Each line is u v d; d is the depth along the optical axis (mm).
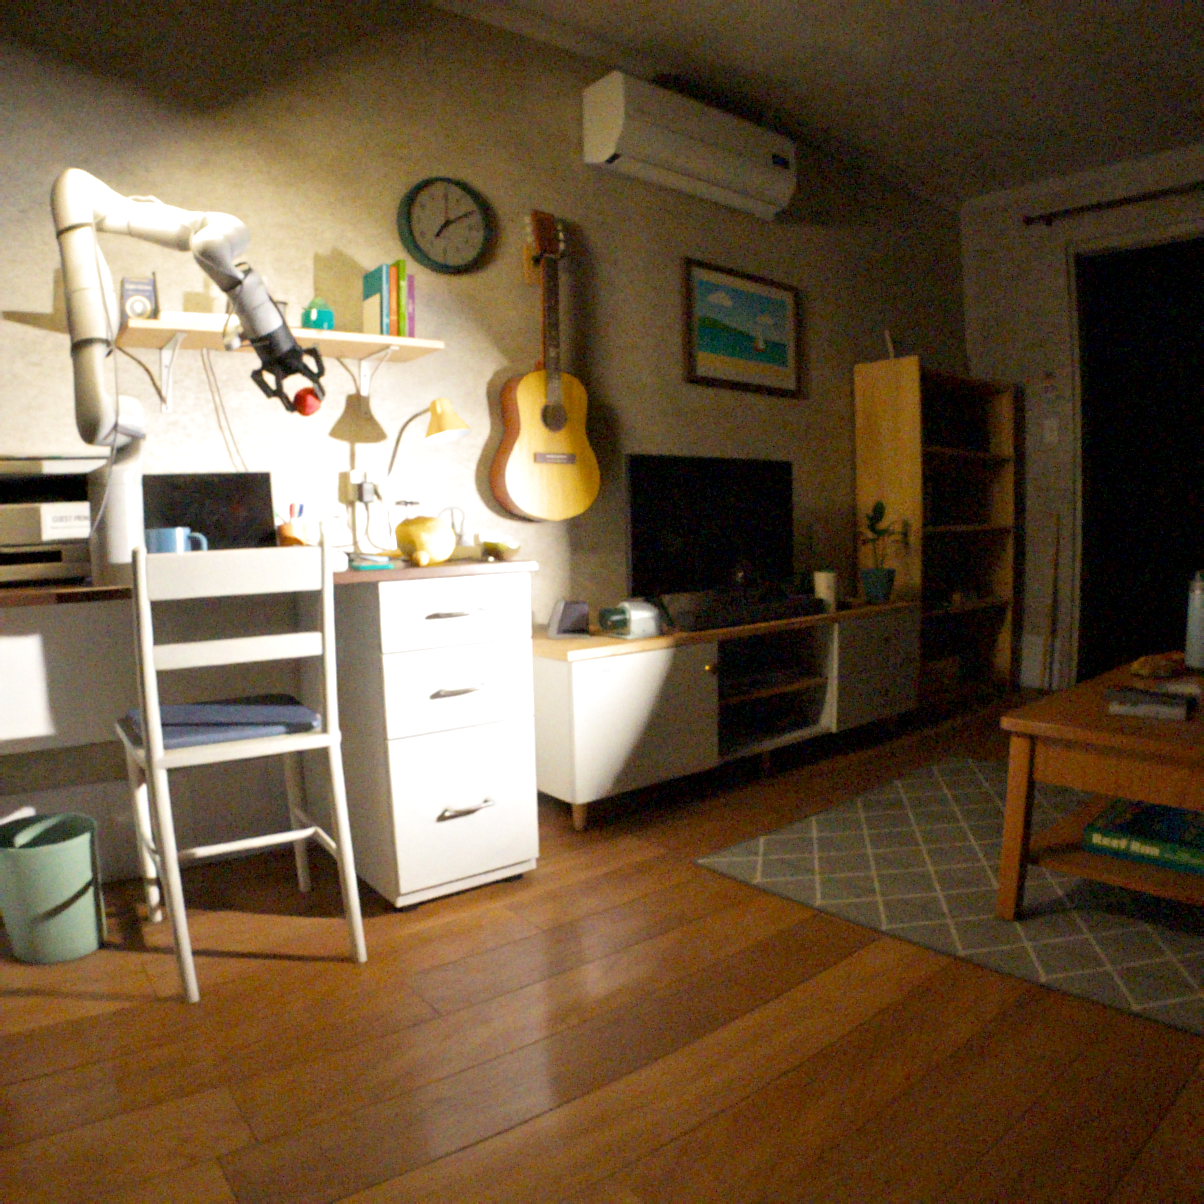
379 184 2175
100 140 1734
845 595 3525
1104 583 5285
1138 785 1408
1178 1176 869
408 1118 1103
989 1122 1027
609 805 2494
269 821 2118
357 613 1760
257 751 1465
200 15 1830
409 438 2299
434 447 2347
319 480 2154
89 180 1319
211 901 1808
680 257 2846
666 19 2405
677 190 2818
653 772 2354
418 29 2189
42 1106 1051
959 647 4048
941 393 3871
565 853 2131
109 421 1323
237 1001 1396
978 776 2588
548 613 2620
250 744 1463
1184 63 2417
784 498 2966
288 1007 1388
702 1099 1144
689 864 2038
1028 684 3934
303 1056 1243
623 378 2732
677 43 2553
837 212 3360
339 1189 949
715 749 2498
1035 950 1480
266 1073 1192
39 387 1720
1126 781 1426
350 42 2075
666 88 2527
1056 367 3684
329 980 1489
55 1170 929
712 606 3047
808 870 1954
